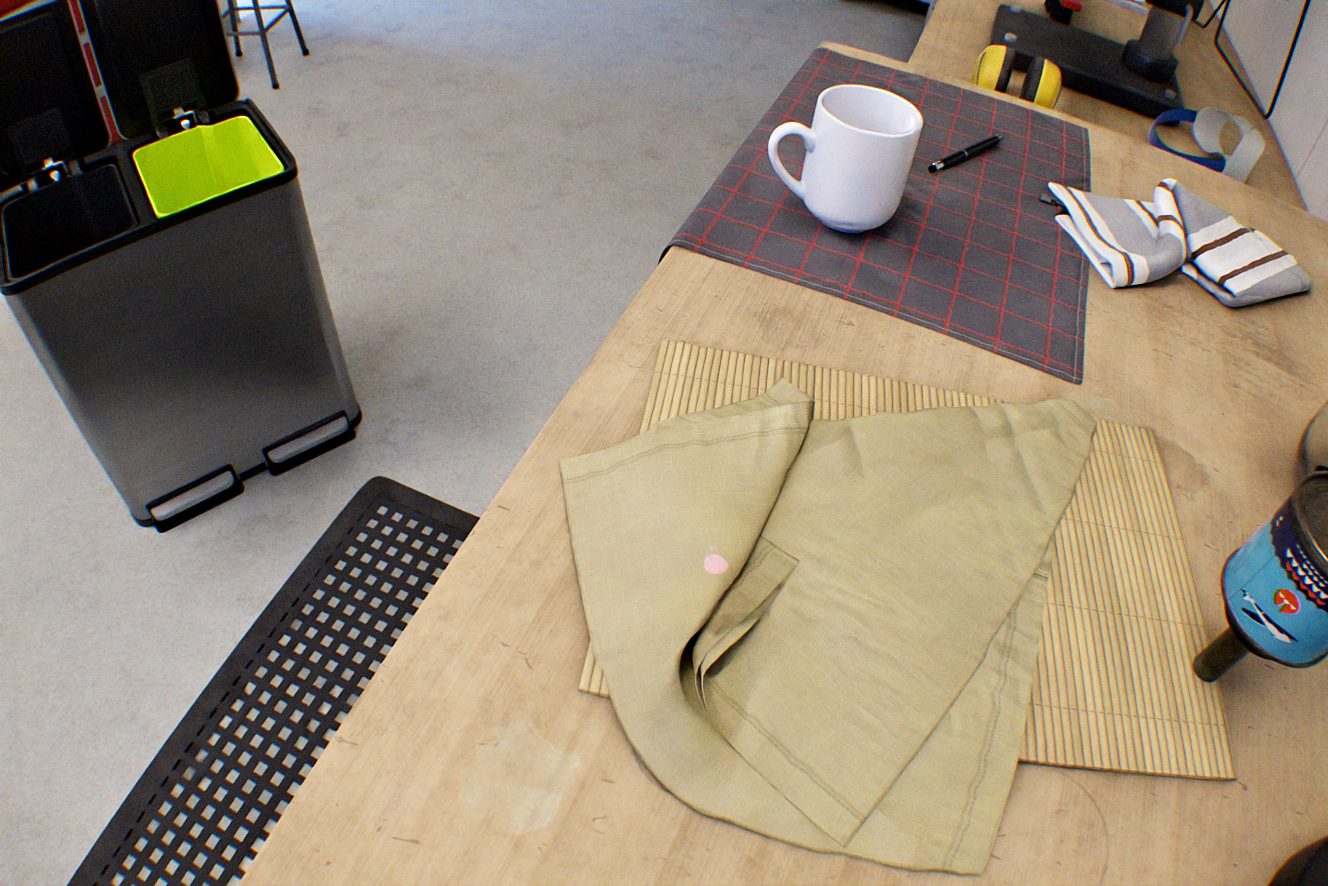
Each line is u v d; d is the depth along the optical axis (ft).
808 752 1.246
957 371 1.874
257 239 4.097
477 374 5.847
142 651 4.248
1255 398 1.919
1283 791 1.235
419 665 1.314
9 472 4.937
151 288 3.851
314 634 4.444
